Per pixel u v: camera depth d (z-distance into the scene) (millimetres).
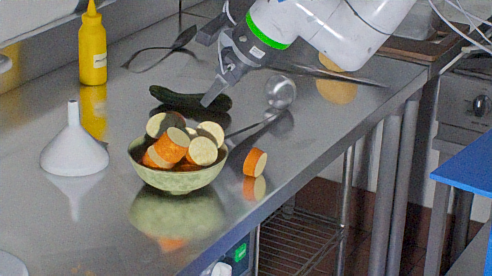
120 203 1797
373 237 2601
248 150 2003
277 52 2036
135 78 2316
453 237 3313
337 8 1961
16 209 1767
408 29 2638
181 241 1689
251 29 2011
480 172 2011
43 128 2063
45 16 2313
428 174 3365
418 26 2662
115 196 1819
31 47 2258
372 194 3496
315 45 1995
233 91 2267
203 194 1836
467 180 1978
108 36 2496
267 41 2007
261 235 3512
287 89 2202
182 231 1718
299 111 2180
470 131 2510
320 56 2376
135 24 2583
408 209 3446
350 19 1950
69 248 1659
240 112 2166
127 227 1724
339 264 2617
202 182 1805
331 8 1957
